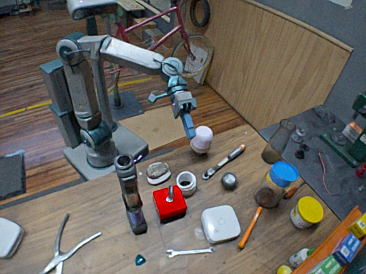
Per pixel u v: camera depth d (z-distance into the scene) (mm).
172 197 634
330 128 1242
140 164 832
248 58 2172
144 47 3686
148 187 763
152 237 635
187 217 696
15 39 3716
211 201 748
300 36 1573
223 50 2486
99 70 889
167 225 669
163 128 2261
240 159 902
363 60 1206
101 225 641
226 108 2630
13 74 2769
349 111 1401
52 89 797
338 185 954
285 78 1840
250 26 2004
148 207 707
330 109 1541
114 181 764
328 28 1353
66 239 589
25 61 3066
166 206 658
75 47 625
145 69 670
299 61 1658
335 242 518
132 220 599
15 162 1728
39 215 627
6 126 2030
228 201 754
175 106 661
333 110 1519
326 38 1381
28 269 500
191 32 2970
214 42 2587
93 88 787
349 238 478
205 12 2367
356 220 544
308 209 671
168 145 2104
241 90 2423
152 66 657
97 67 876
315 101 1635
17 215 610
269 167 885
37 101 2378
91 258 562
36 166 1741
